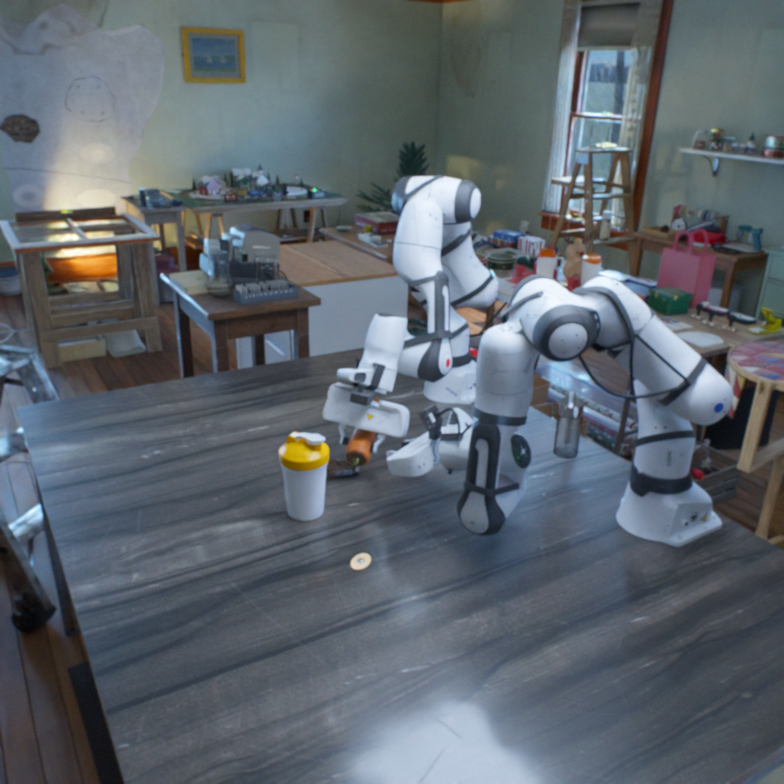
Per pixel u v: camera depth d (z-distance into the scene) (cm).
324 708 113.2
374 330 171.2
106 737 200.9
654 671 122.0
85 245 426.7
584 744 108.3
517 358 135.4
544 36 596.4
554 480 178.4
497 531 148.3
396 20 682.1
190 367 290.4
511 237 420.9
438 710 113.4
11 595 253.9
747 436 239.1
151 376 434.3
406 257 174.1
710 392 137.2
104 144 594.6
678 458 150.2
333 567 145.2
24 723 205.1
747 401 354.1
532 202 644.4
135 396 217.2
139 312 486.8
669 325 305.6
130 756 104.5
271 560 146.7
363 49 676.0
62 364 448.0
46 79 558.7
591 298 133.8
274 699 114.5
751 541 157.0
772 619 134.4
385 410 171.3
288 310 255.2
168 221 543.0
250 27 619.6
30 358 250.8
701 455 318.4
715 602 138.4
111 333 479.1
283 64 644.0
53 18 547.4
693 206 507.6
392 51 690.8
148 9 576.7
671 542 154.8
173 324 521.9
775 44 439.5
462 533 157.0
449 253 197.8
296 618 131.5
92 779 189.6
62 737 201.1
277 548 150.5
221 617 131.2
